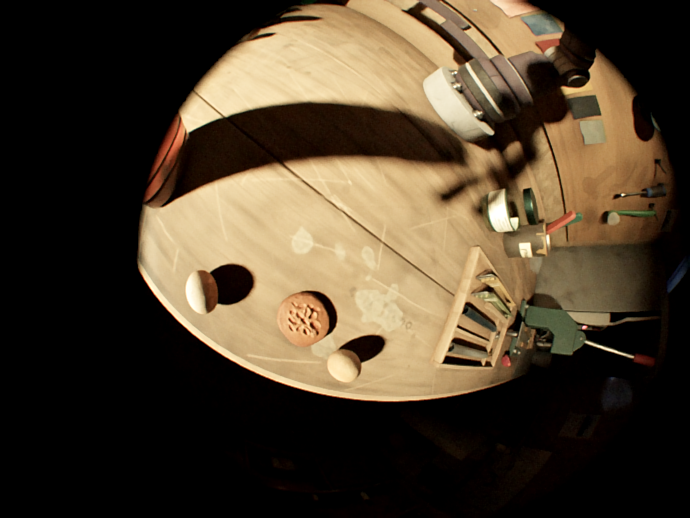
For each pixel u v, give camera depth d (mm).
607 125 123
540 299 590
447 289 215
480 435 898
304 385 97
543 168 385
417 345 179
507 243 336
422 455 975
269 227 91
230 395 346
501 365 382
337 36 82
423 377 185
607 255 405
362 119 136
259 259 86
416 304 179
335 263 126
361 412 964
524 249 311
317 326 108
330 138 118
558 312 376
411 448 1080
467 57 196
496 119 207
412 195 179
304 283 109
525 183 453
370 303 145
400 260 167
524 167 406
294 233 105
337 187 126
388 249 158
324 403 795
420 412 1236
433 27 131
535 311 435
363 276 142
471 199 260
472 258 235
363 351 137
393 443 988
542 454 426
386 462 936
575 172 307
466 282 221
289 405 625
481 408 1179
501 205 243
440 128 218
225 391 329
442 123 223
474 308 249
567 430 454
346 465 588
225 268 67
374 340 145
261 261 88
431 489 411
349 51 105
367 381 136
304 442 577
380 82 145
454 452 680
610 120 104
